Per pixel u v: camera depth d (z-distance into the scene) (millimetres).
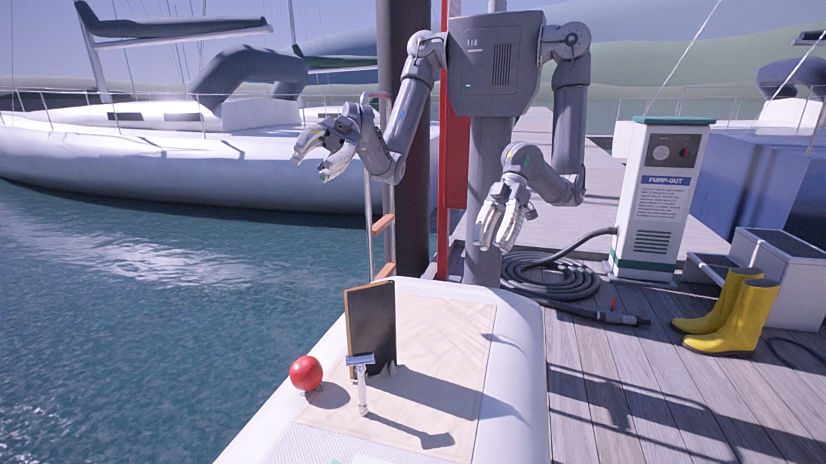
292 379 668
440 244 2334
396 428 617
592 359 1731
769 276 1958
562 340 1868
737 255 2240
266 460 565
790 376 1616
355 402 671
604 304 2187
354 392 694
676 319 1940
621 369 1666
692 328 1884
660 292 2316
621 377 1619
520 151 909
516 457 587
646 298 2256
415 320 916
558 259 2703
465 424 624
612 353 1771
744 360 1716
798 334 1899
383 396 684
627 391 1542
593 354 1764
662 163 2154
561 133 1172
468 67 1244
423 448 582
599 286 2341
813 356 1742
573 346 1822
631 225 2314
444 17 1908
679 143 2099
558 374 1639
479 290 1064
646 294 2294
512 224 860
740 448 1289
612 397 1512
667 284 2360
